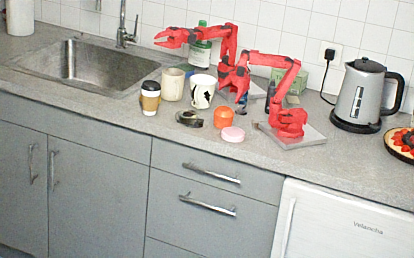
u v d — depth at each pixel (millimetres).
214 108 2196
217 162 2046
